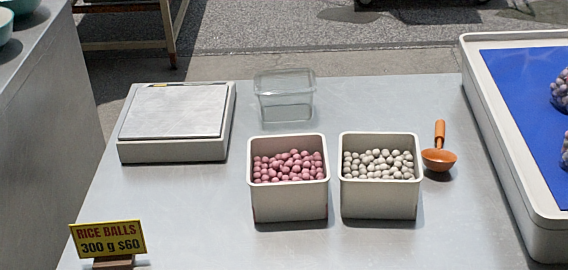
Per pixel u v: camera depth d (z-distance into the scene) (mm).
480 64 1268
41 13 1295
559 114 1109
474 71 1212
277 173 1104
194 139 1175
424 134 1238
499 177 1110
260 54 2904
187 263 994
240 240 1029
